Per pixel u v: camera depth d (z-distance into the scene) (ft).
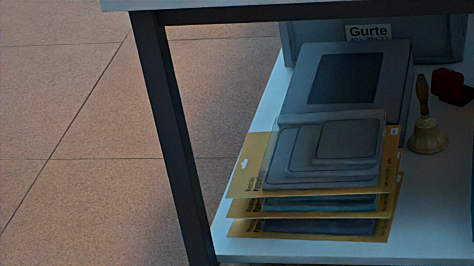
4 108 9.985
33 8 11.731
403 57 7.801
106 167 8.884
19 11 11.724
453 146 7.307
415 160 7.243
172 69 6.040
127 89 9.912
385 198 6.671
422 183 7.020
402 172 7.146
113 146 9.136
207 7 5.701
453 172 7.065
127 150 9.048
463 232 6.549
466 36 8.513
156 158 8.876
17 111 9.899
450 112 7.656
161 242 7.932
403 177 7.107
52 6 11.695
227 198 7.227
